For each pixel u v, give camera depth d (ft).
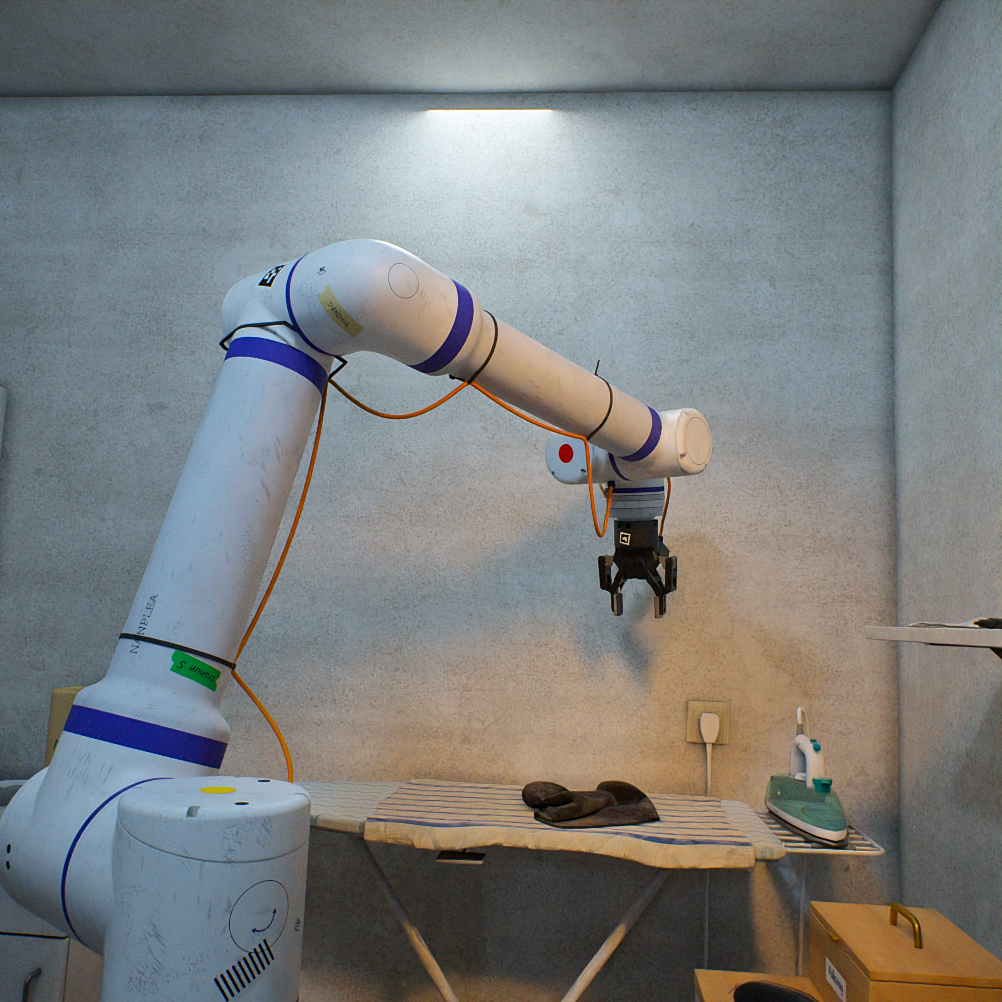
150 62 6.665
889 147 6.575
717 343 6.496
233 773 6.390
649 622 6.289
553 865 6.138
